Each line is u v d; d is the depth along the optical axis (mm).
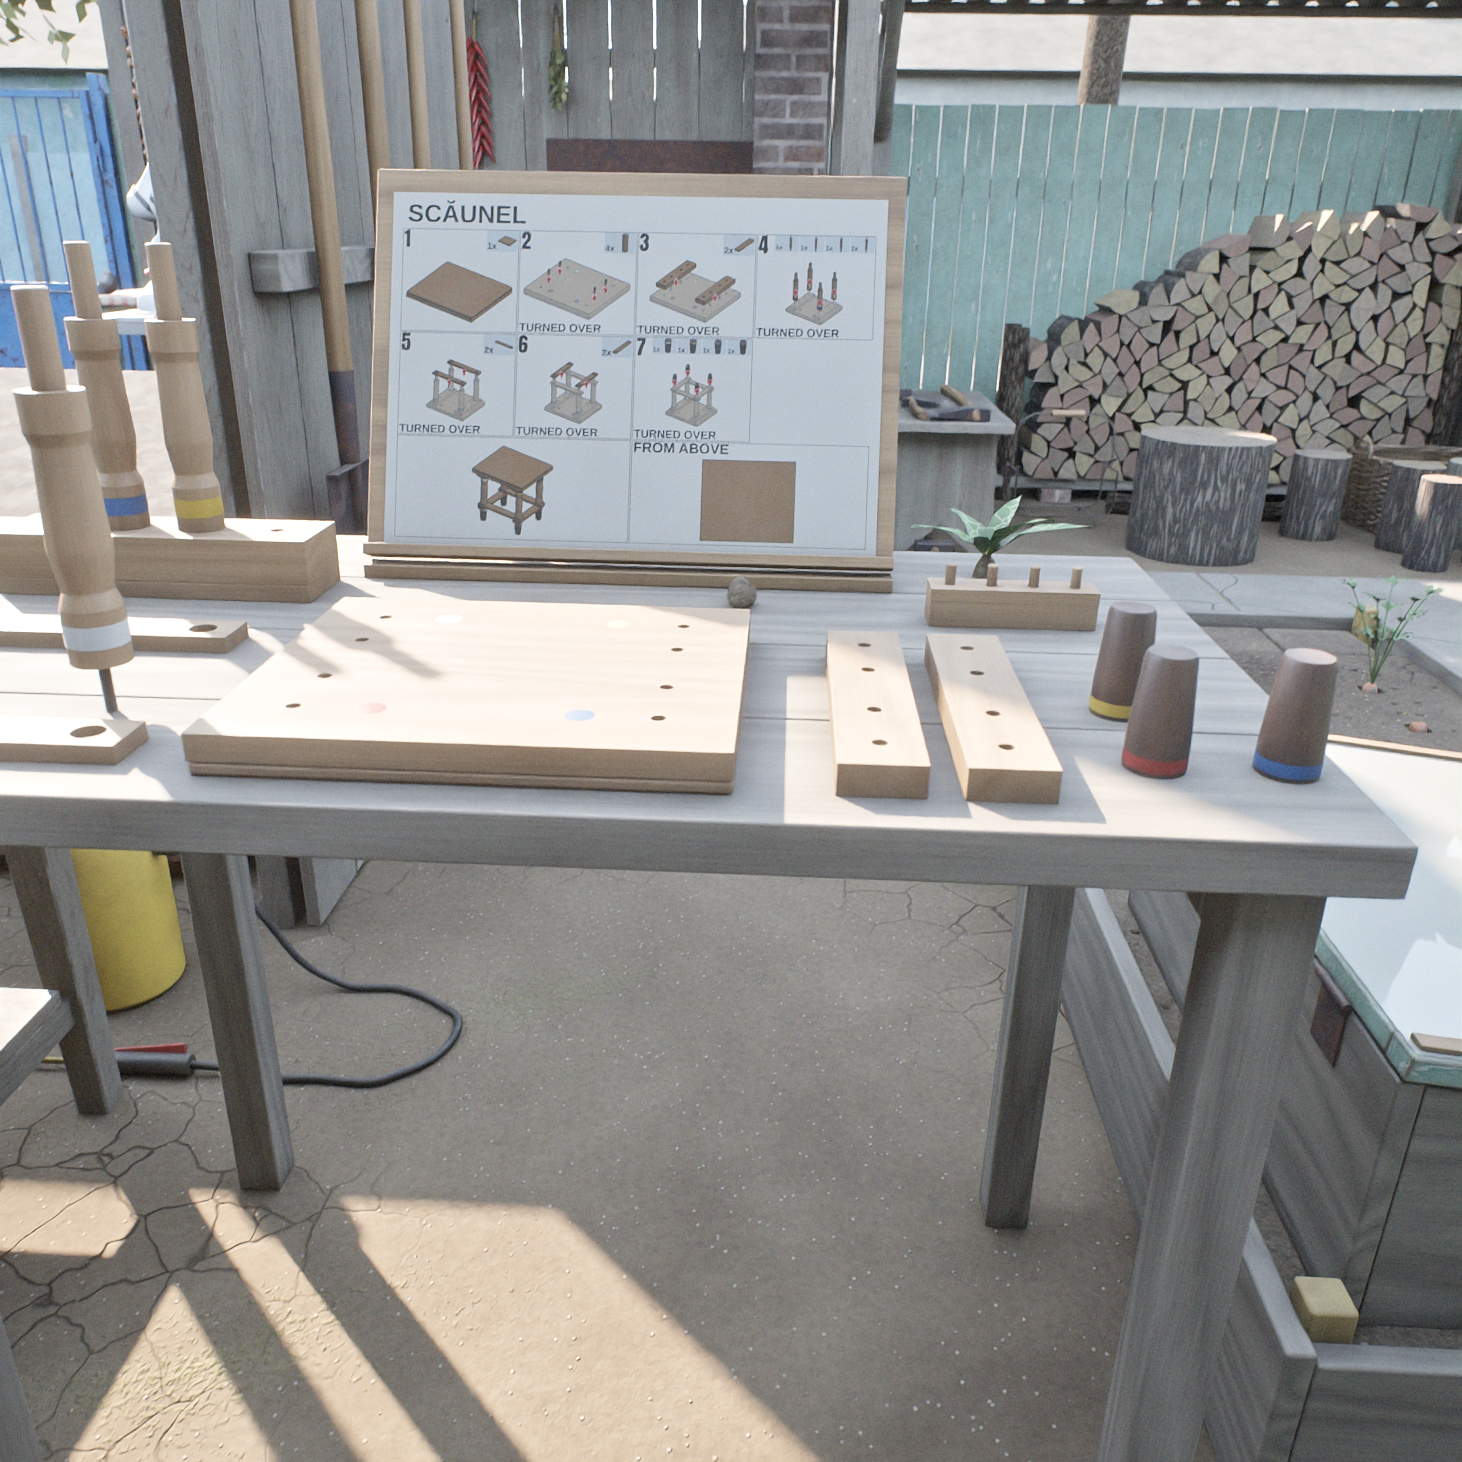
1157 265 5083
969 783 651
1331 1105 1071
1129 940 1624
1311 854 620
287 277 1595
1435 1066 944
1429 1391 988
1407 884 624
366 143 1983
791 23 4429
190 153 1513
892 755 661
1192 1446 824
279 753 660
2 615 889
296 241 1718
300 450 1758
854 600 1001
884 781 653
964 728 698
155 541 956
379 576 1038
